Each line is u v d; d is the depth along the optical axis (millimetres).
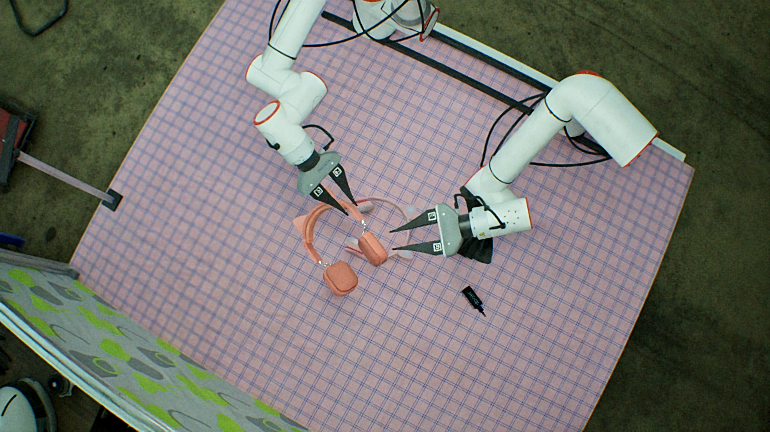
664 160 1748
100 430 2434
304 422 1631
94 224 1755
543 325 1665
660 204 1722
